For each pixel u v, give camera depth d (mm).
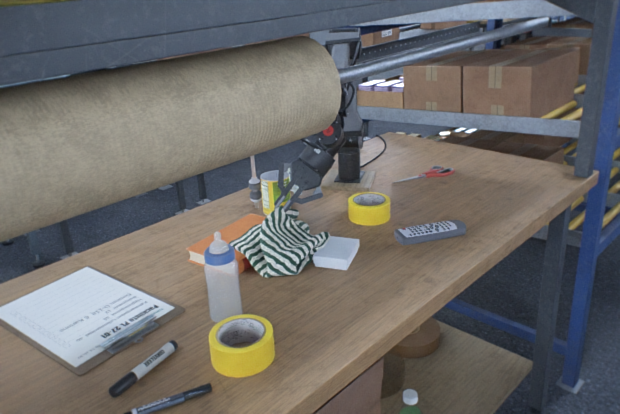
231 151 809
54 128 624
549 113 2104
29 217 627
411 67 2260
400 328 1060
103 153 658
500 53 2320
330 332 1039
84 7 557
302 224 1394
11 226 617
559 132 1923
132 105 686
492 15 1957
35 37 531
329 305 1118
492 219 1440
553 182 1644
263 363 949
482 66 2060
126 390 927
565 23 3150
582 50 2637
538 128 1967
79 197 660
